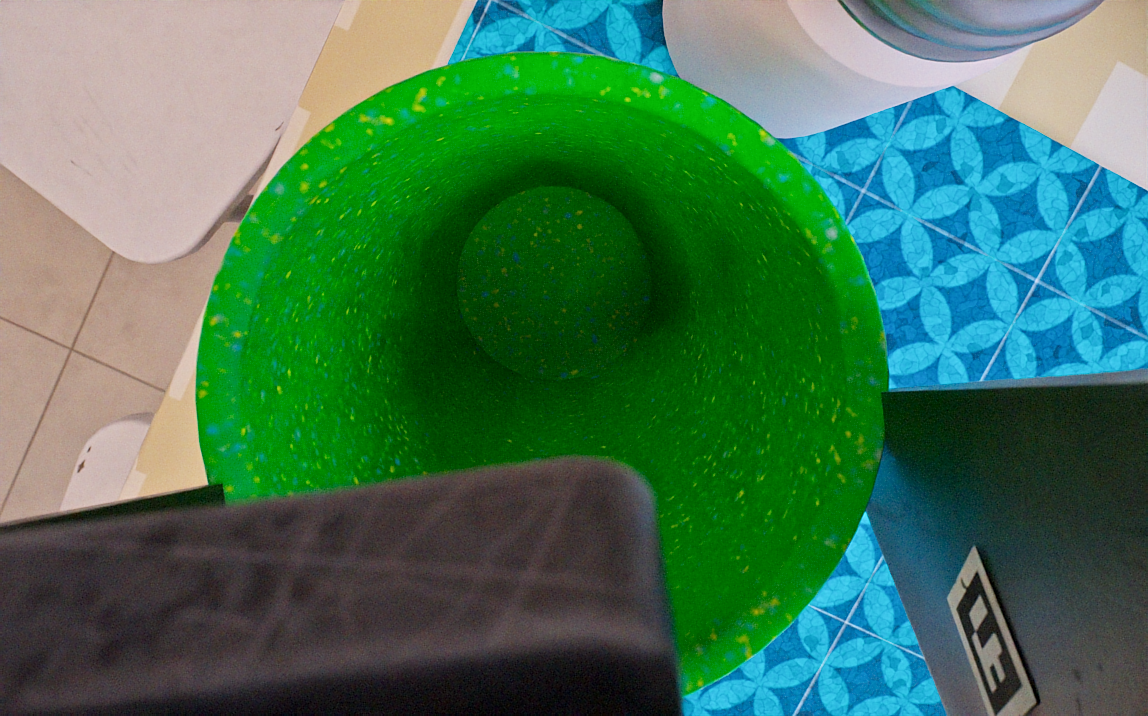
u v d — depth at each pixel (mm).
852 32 118
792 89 145
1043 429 63
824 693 225
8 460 958
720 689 223
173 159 476
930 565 95
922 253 210
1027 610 71
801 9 119
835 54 121
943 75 121
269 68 472
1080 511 59
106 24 465
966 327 213
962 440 80
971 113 206
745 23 139
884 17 109
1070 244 212
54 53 466
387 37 201
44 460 960
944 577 91
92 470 497
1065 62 209
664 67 201
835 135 205
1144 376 57
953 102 206
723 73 165
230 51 470
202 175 478
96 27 465
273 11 468
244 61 471
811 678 224
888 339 213
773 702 225
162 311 944
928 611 98
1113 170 213
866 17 109
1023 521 69
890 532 109
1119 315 215
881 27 109
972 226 210
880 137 206
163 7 465
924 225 209
